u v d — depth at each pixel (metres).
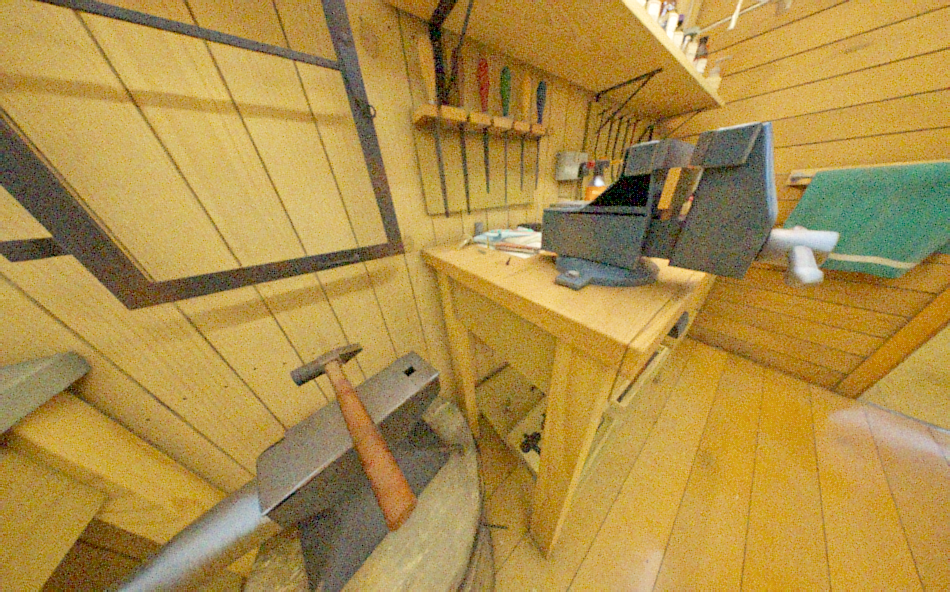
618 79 0.657
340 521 0.280
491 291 0.322
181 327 0.336
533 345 0.346
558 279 0.285
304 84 0.329
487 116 0.454
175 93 0.267
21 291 0.251
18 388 0.231
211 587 0.455
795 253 0.164
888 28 0.707
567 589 0.563
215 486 0.439
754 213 0.176
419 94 0.426
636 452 0.840
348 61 0.309
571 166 0.740
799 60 0.841
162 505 0.340
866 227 0.789
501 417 0.760
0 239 0.233
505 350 0.428
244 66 0.291
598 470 0.794
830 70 0.800
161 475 0.352
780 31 0.853
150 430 0.354
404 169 0.455
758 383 1.087
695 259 0.215
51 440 0.259
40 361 0.262
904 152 0.745
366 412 0.272
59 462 0.264
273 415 0.462
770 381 1.094
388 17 0.361
